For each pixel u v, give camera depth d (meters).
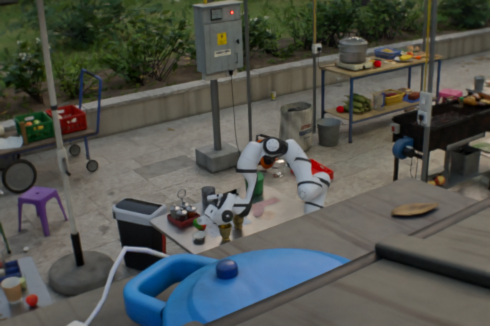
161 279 0.830
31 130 5.491
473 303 0.362
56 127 3.656
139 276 0.808
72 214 3.892
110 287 0.911
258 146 3.296
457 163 4.962
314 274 0.724
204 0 5.223
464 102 4.865
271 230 1.064
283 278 0.728
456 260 0.402
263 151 3.320
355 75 6.086
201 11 5.116
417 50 7.008
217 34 5.246
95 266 4.032
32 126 5.484
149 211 3.972
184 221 3.664
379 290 0.407
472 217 0.516
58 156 3.706
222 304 0.677
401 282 0.413
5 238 4.371
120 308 0.851
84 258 4.130
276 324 0.384
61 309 0.857
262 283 0.721
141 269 4.157
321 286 0.431
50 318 0.835
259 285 0.717
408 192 1.178
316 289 0.428
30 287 3.082
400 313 0.369
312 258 0.765
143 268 4.144
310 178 3.252
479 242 0.457
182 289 0.741
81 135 5.681
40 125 5.525
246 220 3.721
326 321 0.377
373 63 6.500
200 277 0.742
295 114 5.965
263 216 3.765
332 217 1.096
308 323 0.378
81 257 4.014
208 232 3.595
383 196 1.169
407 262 0.437
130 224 4.036
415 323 0.352
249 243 1.022
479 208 0.531
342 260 0.779
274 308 0.408
